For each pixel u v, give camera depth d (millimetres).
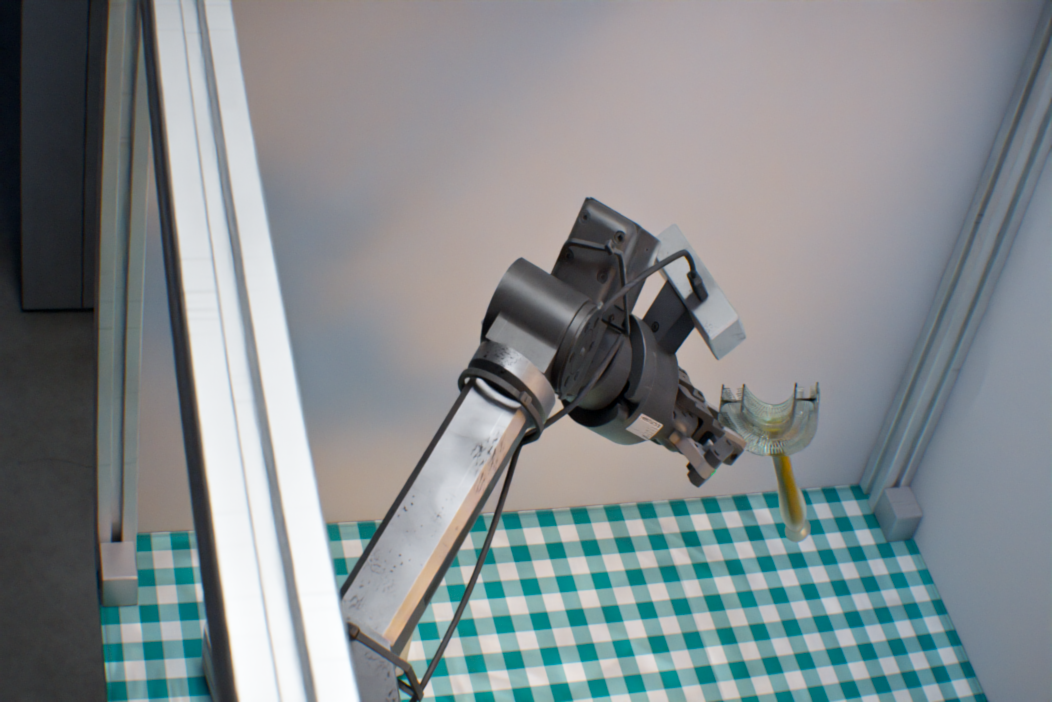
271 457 528
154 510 1465
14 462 2460
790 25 1313
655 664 1502
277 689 463
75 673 2214
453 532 874
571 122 1317
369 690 830
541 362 912
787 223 1456
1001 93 1426
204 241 594
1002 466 1525
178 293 581
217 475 515
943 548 1633
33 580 2310
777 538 1652
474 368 910
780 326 1540
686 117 1346
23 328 2670
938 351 1571
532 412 903
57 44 2383
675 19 1279
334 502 1524
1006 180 1445
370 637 841
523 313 922
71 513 2416
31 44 2370
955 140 1448
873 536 1683
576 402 975
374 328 1399
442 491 882
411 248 1355
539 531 1591
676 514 1646
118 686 1354
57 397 2578
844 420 1658
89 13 2376
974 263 1503
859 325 1571
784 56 1332
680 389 1080
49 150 2499
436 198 1328
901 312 1577
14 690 2168
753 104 1357
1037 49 1385
